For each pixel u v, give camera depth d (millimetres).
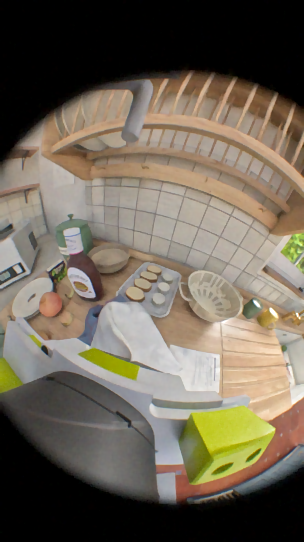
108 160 201
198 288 458
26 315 117
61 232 224
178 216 373
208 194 293
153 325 260
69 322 203
